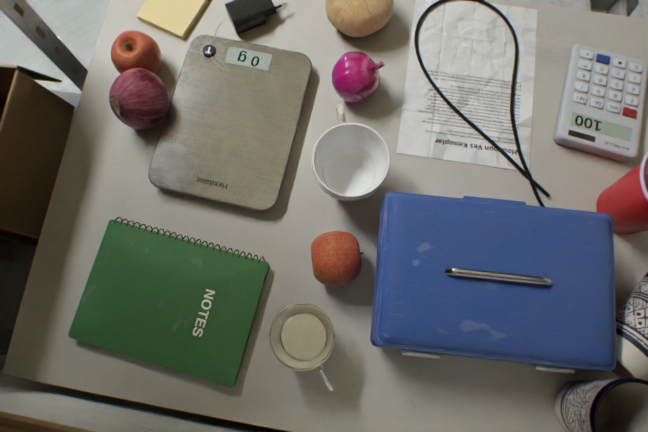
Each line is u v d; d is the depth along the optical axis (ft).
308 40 2.218
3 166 2.302
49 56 2.264
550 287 1.662
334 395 1.865
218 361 1.872
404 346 1.653
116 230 2.007
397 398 1.853
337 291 1.955
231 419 1.860
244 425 2.013
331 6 2.092
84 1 5.165
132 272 1.964
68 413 1.681
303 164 2.082
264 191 2.000
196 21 2.264
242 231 2.026
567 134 2.001
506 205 1.745
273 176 2.013
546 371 1.854
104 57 2.240
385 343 1.656
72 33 5.079
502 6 2.219
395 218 1.737
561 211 1.730
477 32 2.193
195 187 2.015
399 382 1.866
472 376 1.861
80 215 2.069
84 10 5.139
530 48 2.165
